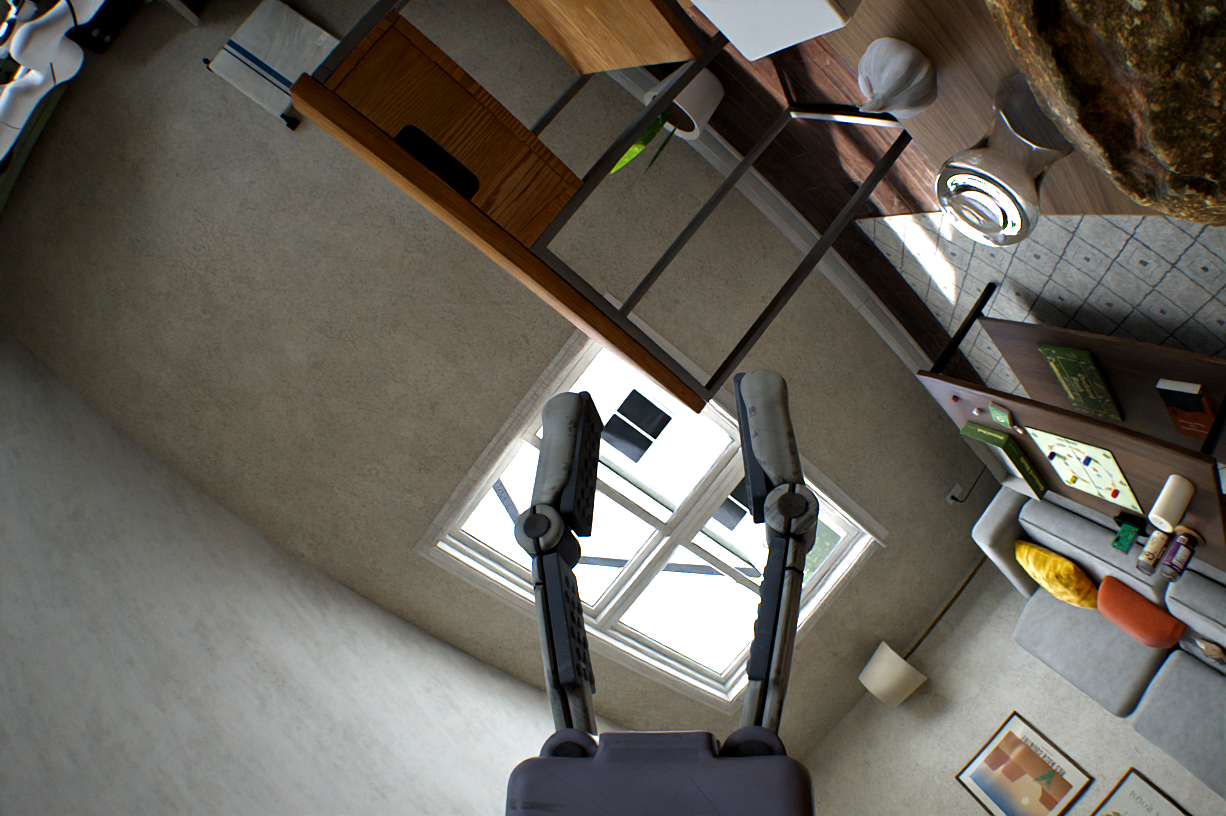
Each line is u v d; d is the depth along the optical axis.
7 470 1.161
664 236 2.218
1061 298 1.448
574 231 2.129
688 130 1.880
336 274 1.945
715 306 2.344
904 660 2.738
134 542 1.480
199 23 1.502
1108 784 1.759
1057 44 0.144
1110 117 0.149
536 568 0.125
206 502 1.967
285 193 1.813
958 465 2.916
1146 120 0.129
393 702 1.848
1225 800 1.149
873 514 2.836
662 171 2.147
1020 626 2.395
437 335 2.102
